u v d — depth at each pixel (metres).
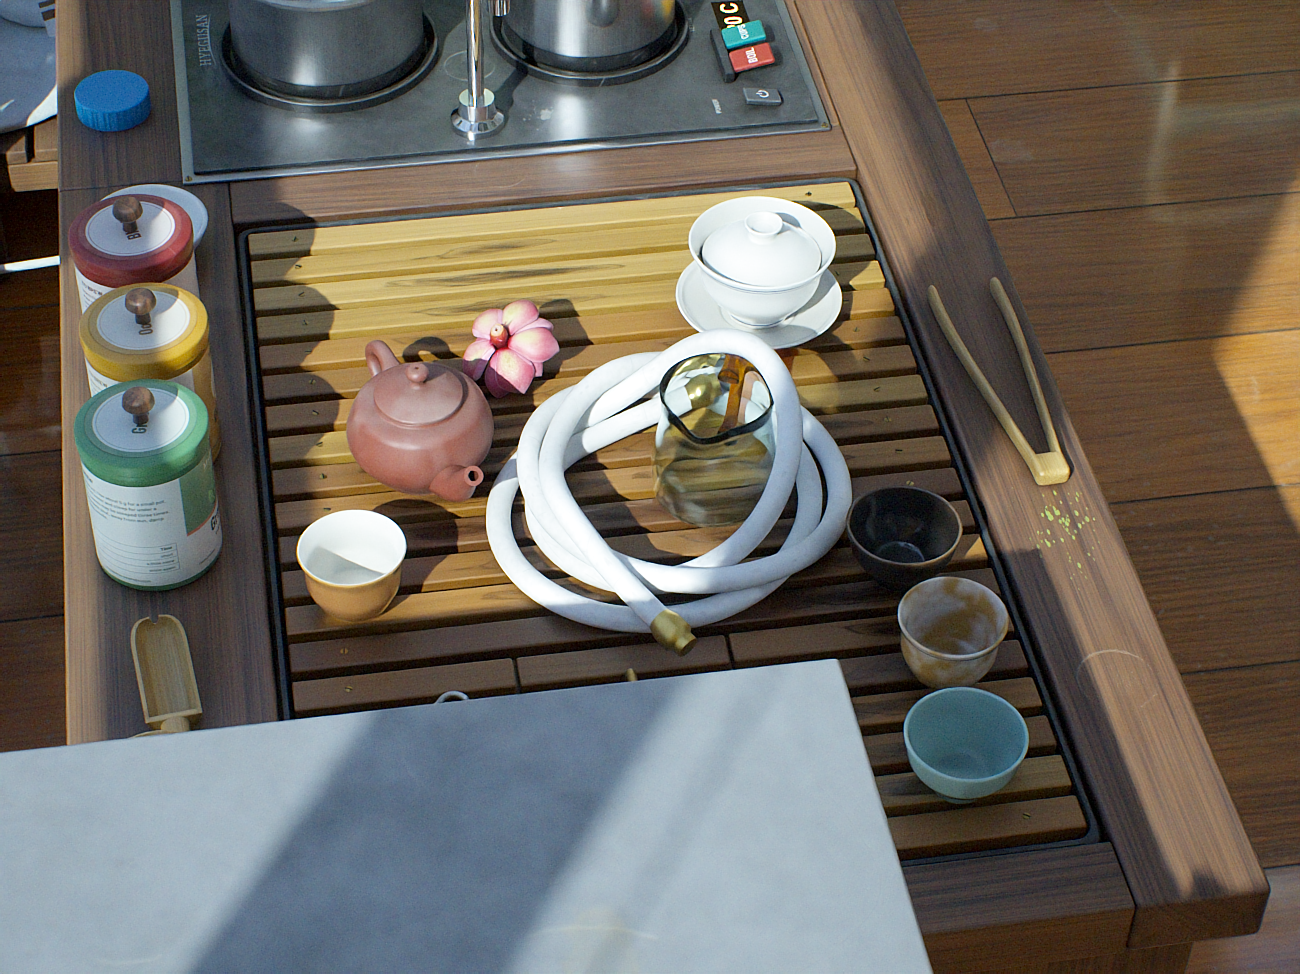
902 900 1.020
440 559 1.544
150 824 1.039
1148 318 2.468
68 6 1.951
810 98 1.876
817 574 1.542
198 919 1.006
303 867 1.025
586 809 1.049
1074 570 1.547
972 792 1.387
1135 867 1.389
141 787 1.052
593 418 1.610
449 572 1.537
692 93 1.877
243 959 0.993
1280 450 2.339
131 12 1.947
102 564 1.524
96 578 1.526
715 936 1.005
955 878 1.381
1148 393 2.391
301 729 1.076
